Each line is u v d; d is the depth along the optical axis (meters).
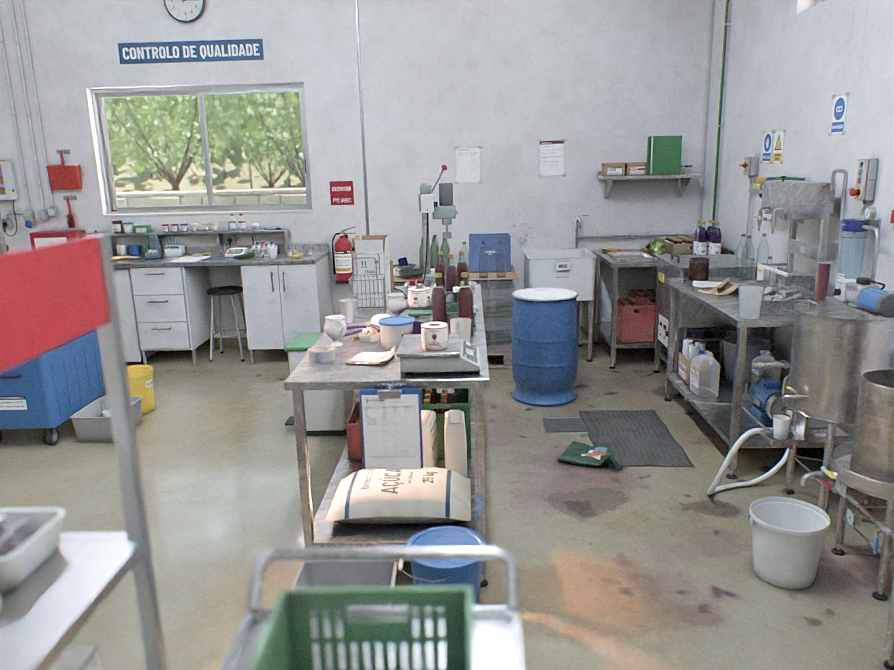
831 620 2.618
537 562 3.040
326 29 6.031
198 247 6.491
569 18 5.953
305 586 2.807
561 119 6.147
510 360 5.802
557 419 4.708
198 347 6.721
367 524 2.989
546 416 4.745
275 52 6.087
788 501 2.978
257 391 5.417
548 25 5.971
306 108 6.188
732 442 3.728
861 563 2.973
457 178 6.289
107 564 1.327
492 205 6.338
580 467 3.955
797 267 4.470
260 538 3.291
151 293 5.995
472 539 2.708
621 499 3.577
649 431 4.431
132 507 1.397
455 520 2.933
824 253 3.928
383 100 6.153
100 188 6.412
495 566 3.018
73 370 4.603
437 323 2.741
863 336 3.031
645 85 6.060
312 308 5.984
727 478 3.777
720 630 2.578
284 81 6.141
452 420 3.314
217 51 6.095
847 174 3.679
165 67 6.143
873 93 3.601
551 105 6.122
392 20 5.998
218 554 3.165
